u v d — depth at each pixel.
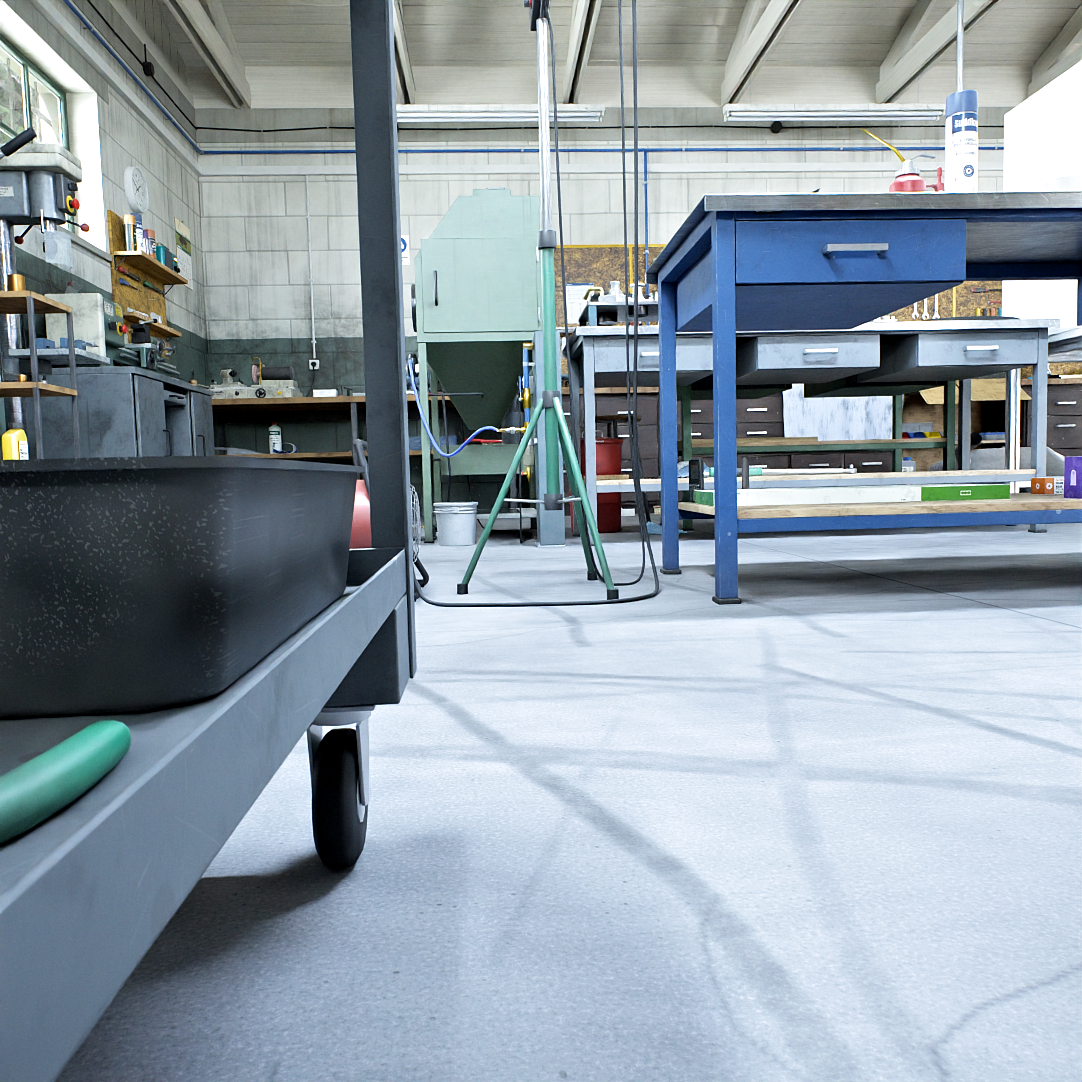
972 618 1.669
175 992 0.506
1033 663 1.281
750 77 6.222
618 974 0.512
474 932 0.564
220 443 6.604
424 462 3.961
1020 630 1.537
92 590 0.321
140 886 0.166
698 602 1.963
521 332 3.941
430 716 1.079
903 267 1.898
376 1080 0.427
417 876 0.645
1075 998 0.478
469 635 1.626
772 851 0.672
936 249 1.900
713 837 0.701
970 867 0.637
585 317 3.825
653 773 0.854
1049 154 3.709
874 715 1.034
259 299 6.622
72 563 0.318
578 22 5.508
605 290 6.745
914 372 3.822
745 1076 0.423
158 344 4.390
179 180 6.130
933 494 2.175
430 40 6.351
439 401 6.140
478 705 1.125
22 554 0.317
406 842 0.706
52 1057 0.132
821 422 6.277
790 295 2.009
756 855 0.666
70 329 3.058
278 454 6.056
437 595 2.194
